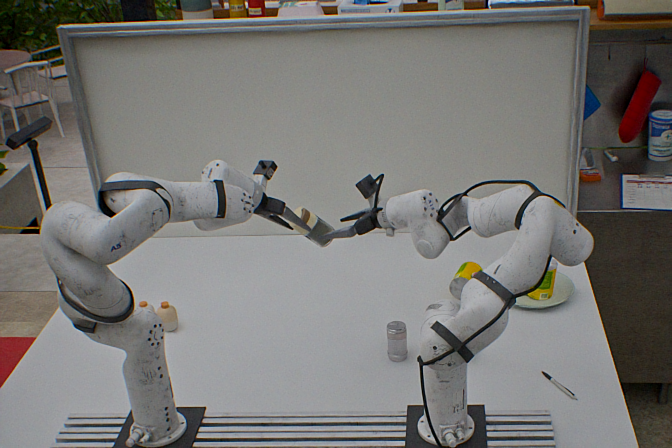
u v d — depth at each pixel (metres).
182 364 2.366
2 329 4.297
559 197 2.901
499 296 1.744
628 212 3.083
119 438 2.031
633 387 3.664
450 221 2.054
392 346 2.308
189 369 2.345
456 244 2.898
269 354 2.389
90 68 2.759
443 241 2.027
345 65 2.716
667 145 3.409
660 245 3.159
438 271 2.746
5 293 4.609
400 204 2.021
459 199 2.038
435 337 1.759
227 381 2.289
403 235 2.973
